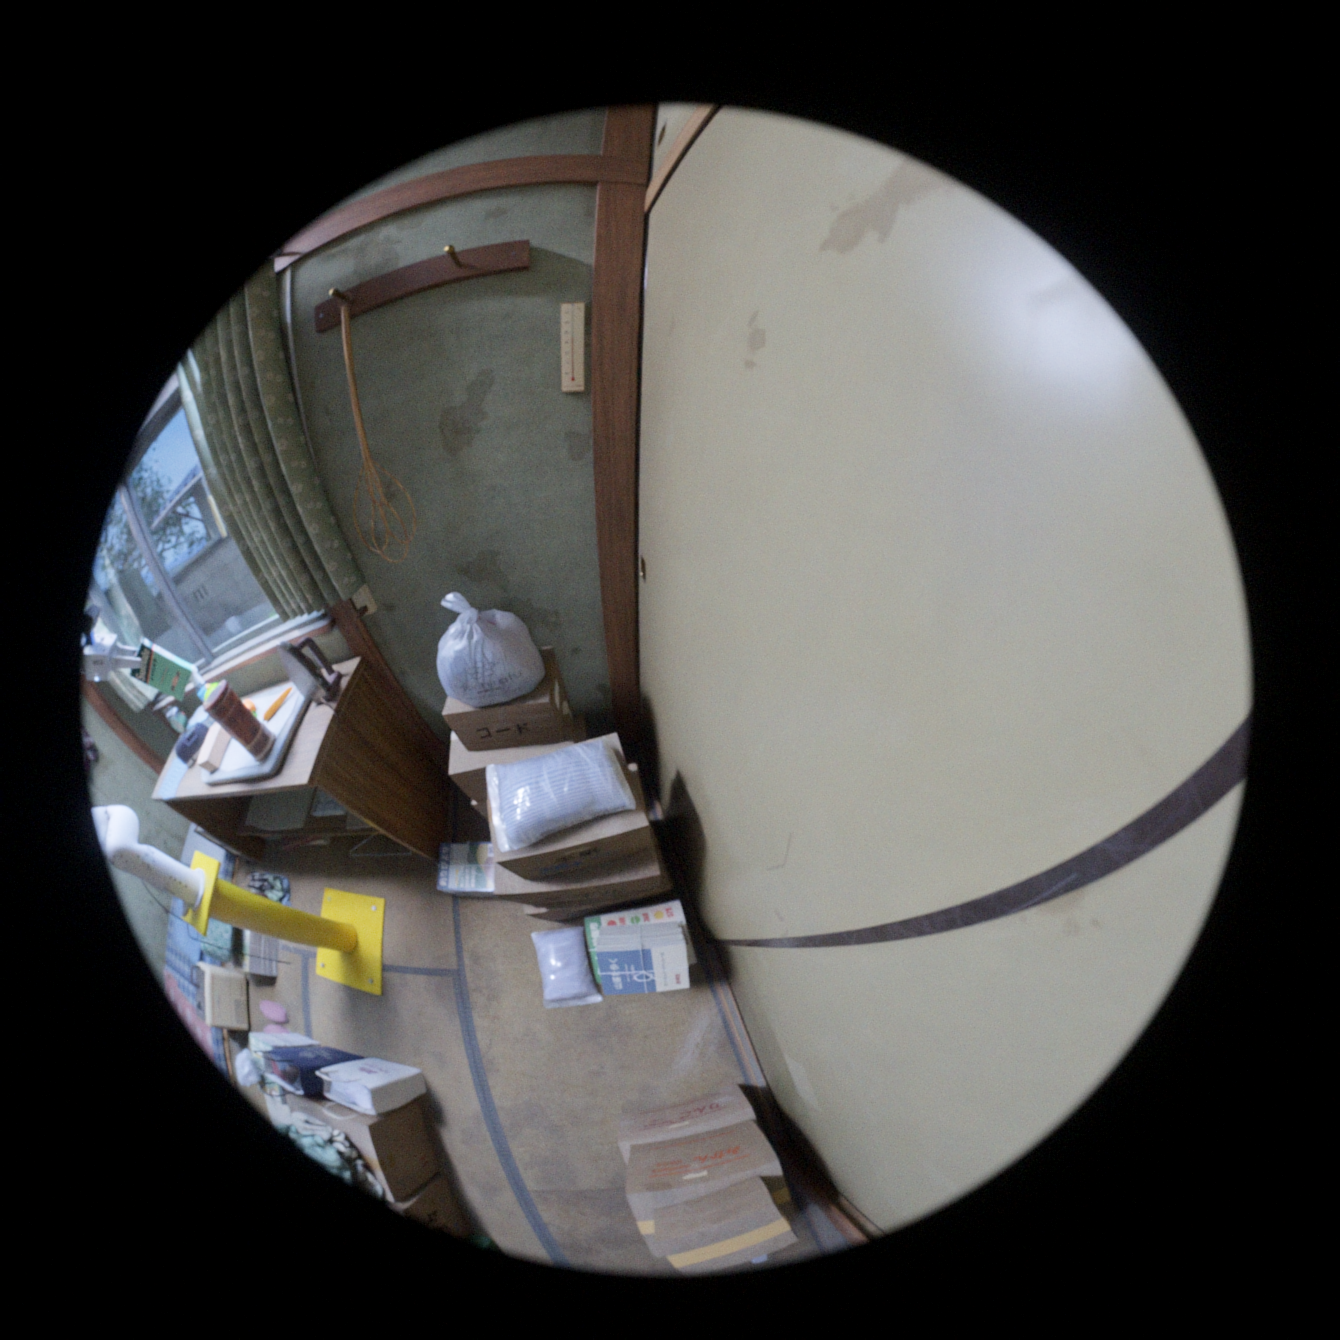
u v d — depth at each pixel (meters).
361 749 0.657
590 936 0.729
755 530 0.282
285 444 0.218
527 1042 0.564
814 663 0.244
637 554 0.822
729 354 0.213
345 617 0.613
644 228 0.199
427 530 0.585
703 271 0.170
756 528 0.280
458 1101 0.326
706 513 0.376
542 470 0.593
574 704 1.182
